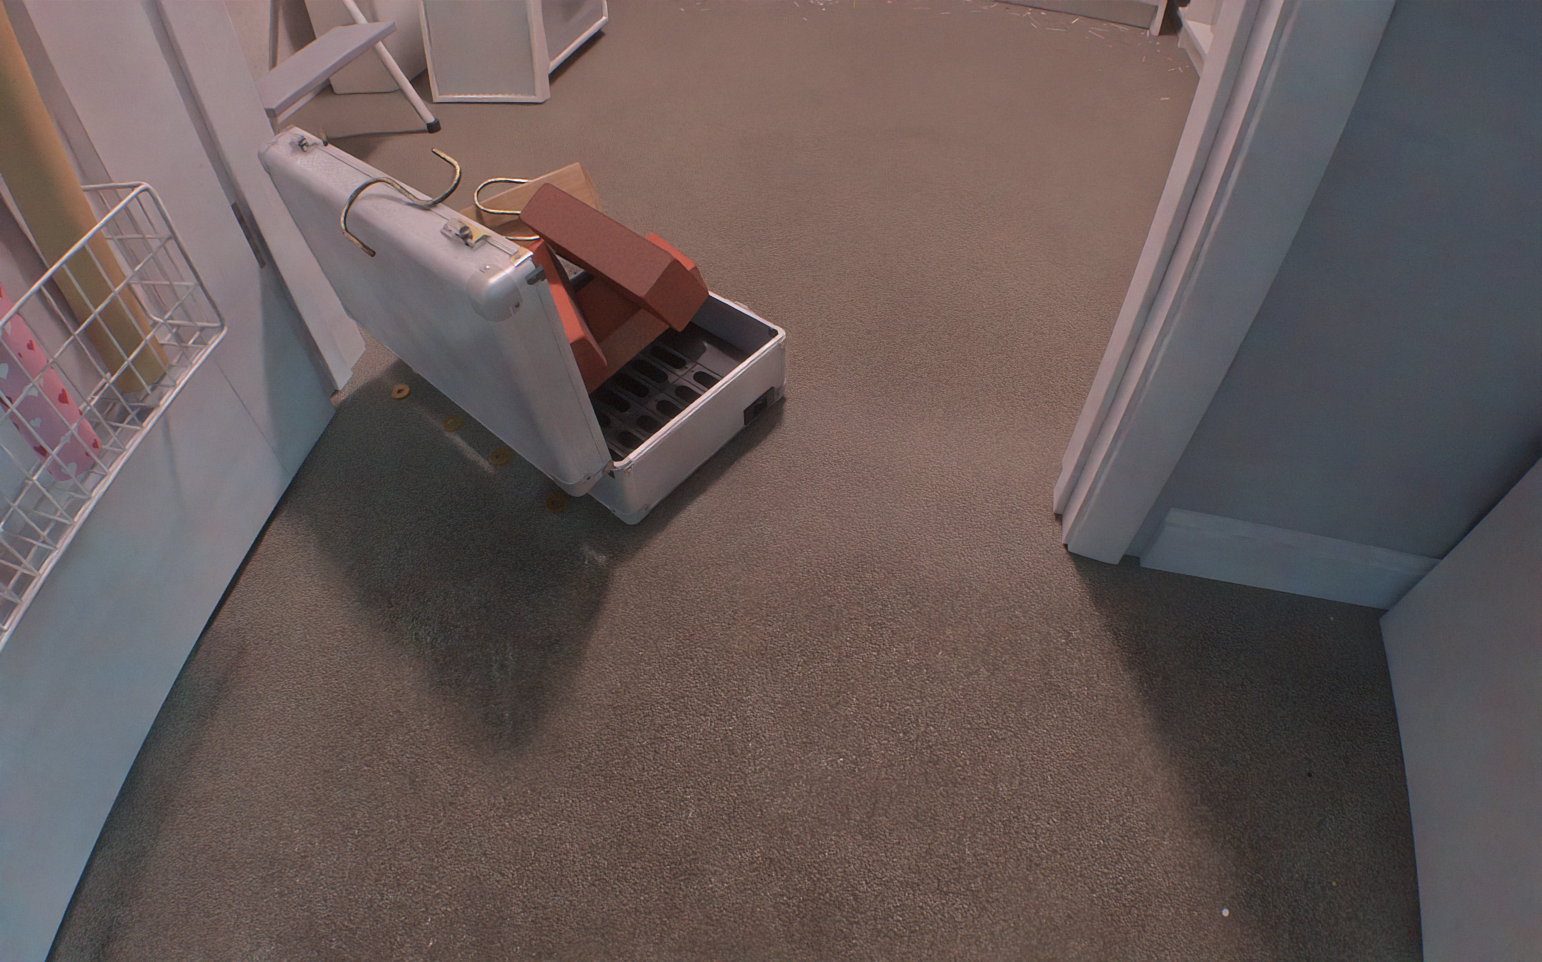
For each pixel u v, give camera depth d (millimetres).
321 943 559
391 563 802
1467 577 595
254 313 748
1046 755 676
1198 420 623
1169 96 1559
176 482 673
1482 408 539
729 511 846
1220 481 692
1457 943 481
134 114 532
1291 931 559
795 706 710
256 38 1390
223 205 669
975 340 1015
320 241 746
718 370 920
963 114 1435
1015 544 818
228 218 680
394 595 778
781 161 1303
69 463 477
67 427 467
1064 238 1171
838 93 1484
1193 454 675
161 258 606
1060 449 900
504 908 591
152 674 657
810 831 638
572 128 1402
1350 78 378
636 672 730
